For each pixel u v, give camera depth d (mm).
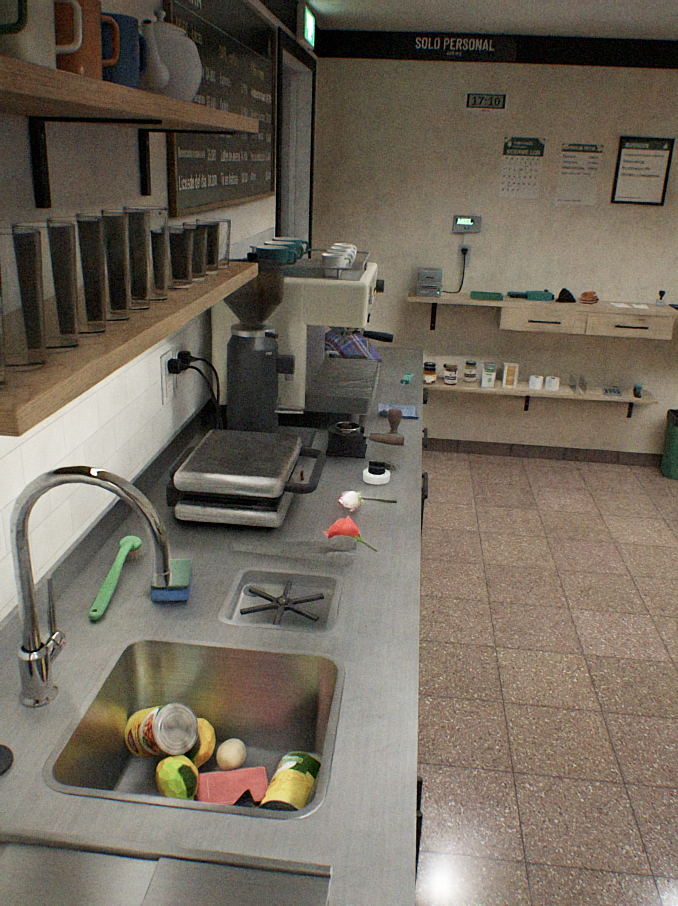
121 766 1221
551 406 4540
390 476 1922
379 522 1676
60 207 1284
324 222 4316
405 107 4066
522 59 3917
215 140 2151
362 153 4169
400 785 970
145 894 799
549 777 2219
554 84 3951
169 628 1274
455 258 4307
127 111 933
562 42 3870
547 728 2415
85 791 939
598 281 4267
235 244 2493
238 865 836
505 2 3119
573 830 2042
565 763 2274
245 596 1432
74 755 1042
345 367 2511
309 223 4139
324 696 1234
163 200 1795
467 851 1968
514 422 4598
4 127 1093
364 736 1051
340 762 1004
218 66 2124
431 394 4594
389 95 4054
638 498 4139
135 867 834
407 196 4221
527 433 4613
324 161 4204
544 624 2966
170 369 1858
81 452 1421
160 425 1869
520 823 2059
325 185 4247
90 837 858
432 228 4265
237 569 1464
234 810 921
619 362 4408
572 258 4239
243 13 2353
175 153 1792
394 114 4084
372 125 4114
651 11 3154
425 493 2094
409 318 4451
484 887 1870
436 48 3941
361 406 2217
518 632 2909
